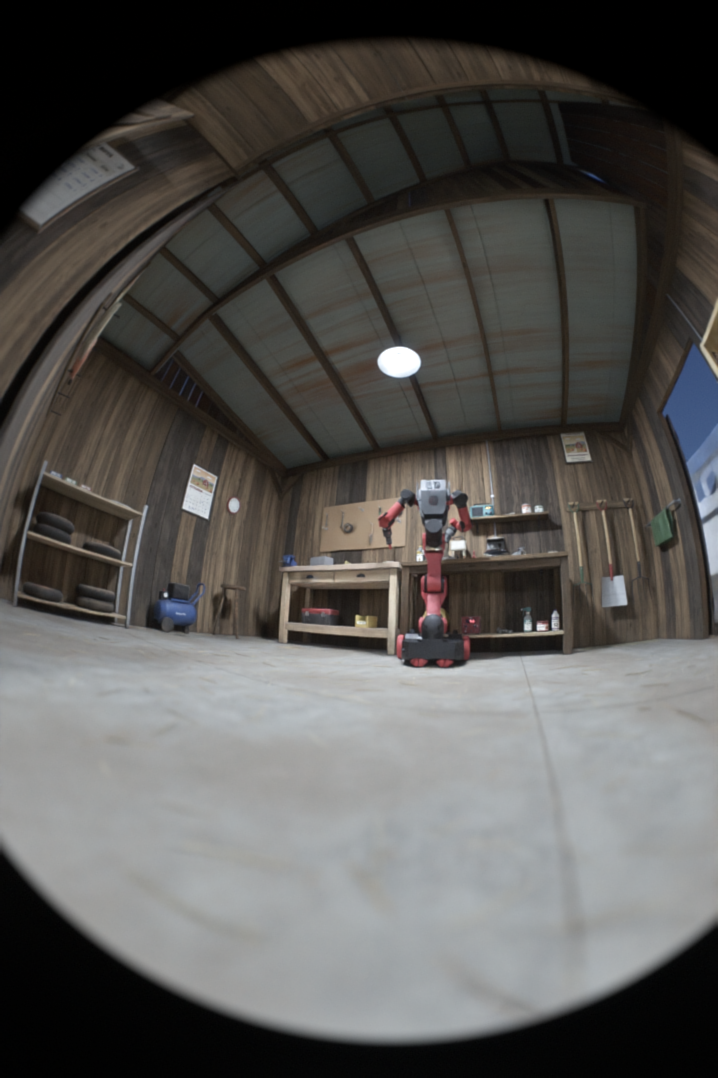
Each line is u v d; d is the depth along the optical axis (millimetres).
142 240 751
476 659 2399
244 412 3785
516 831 247
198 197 863
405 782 411
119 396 2098
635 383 2308
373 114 869
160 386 2538
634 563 2682
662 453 2154
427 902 144
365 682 1352
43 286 245
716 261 525
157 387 2502
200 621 3107
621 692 811
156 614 2395
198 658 1397
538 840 218
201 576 3196
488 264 1907
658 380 1886
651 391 2080
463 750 547
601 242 1373
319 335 2754
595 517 2971
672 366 1579
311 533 4272
